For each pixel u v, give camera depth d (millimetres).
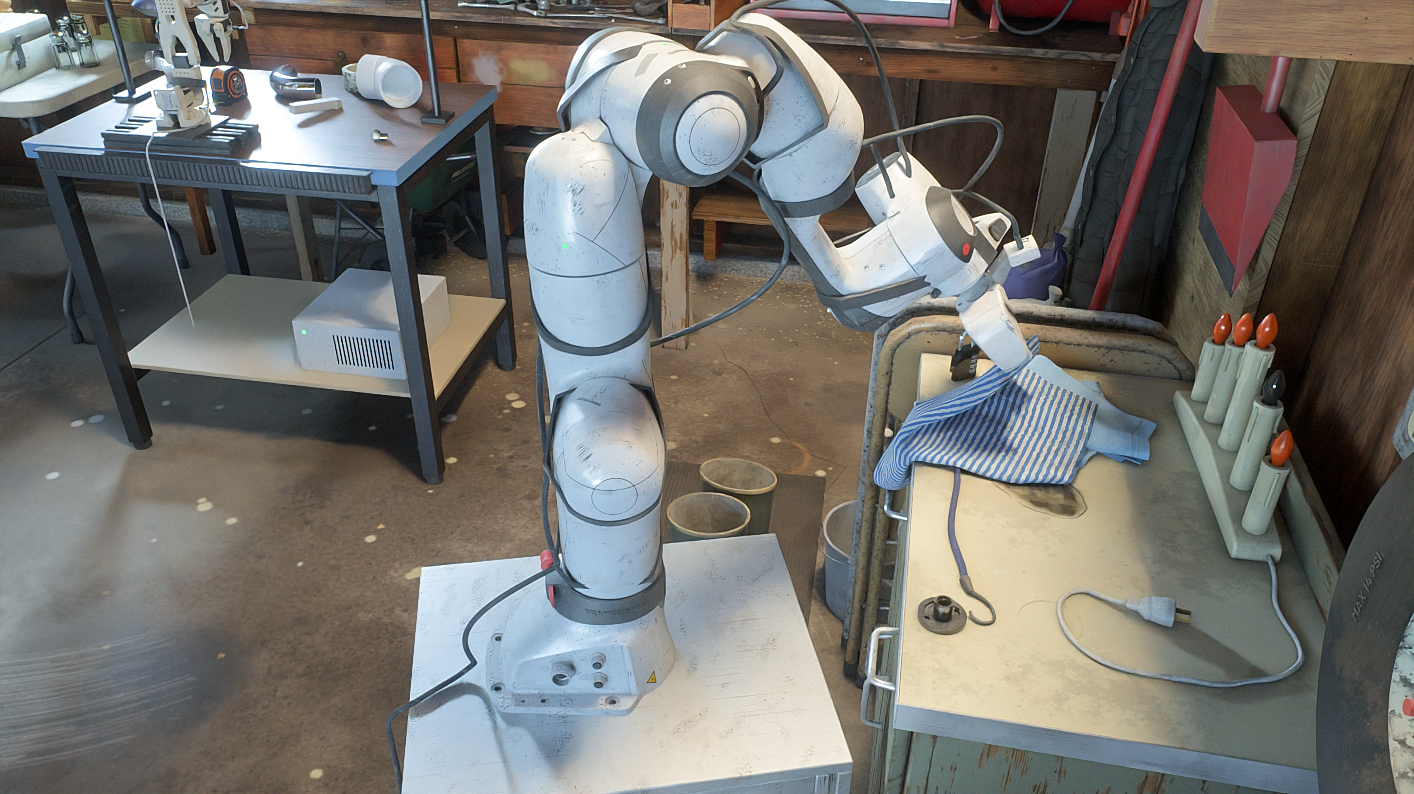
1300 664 1067
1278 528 1254
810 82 973
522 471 2678
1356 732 741
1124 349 1526
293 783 1890
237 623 2220
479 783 1128
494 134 2743
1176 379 1538
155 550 2411
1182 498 1300
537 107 2871
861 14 2725
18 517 2504
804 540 2458
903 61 2637
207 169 2227
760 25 957
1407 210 1282
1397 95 1333
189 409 2899
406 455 2730
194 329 2796
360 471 2670
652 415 1063
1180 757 986
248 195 3931
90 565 2366
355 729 1992
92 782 1887
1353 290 1407
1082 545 1224
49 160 2281
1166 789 1030
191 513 2523
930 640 1095
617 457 991
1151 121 1589
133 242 3806
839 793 1182
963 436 1382
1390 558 724
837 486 2639
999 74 2607
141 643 2169
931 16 2704
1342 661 767
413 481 2638
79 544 2425
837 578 2188
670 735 1184
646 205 3701
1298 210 1429
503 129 3661
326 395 2966
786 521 2516
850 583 2042
